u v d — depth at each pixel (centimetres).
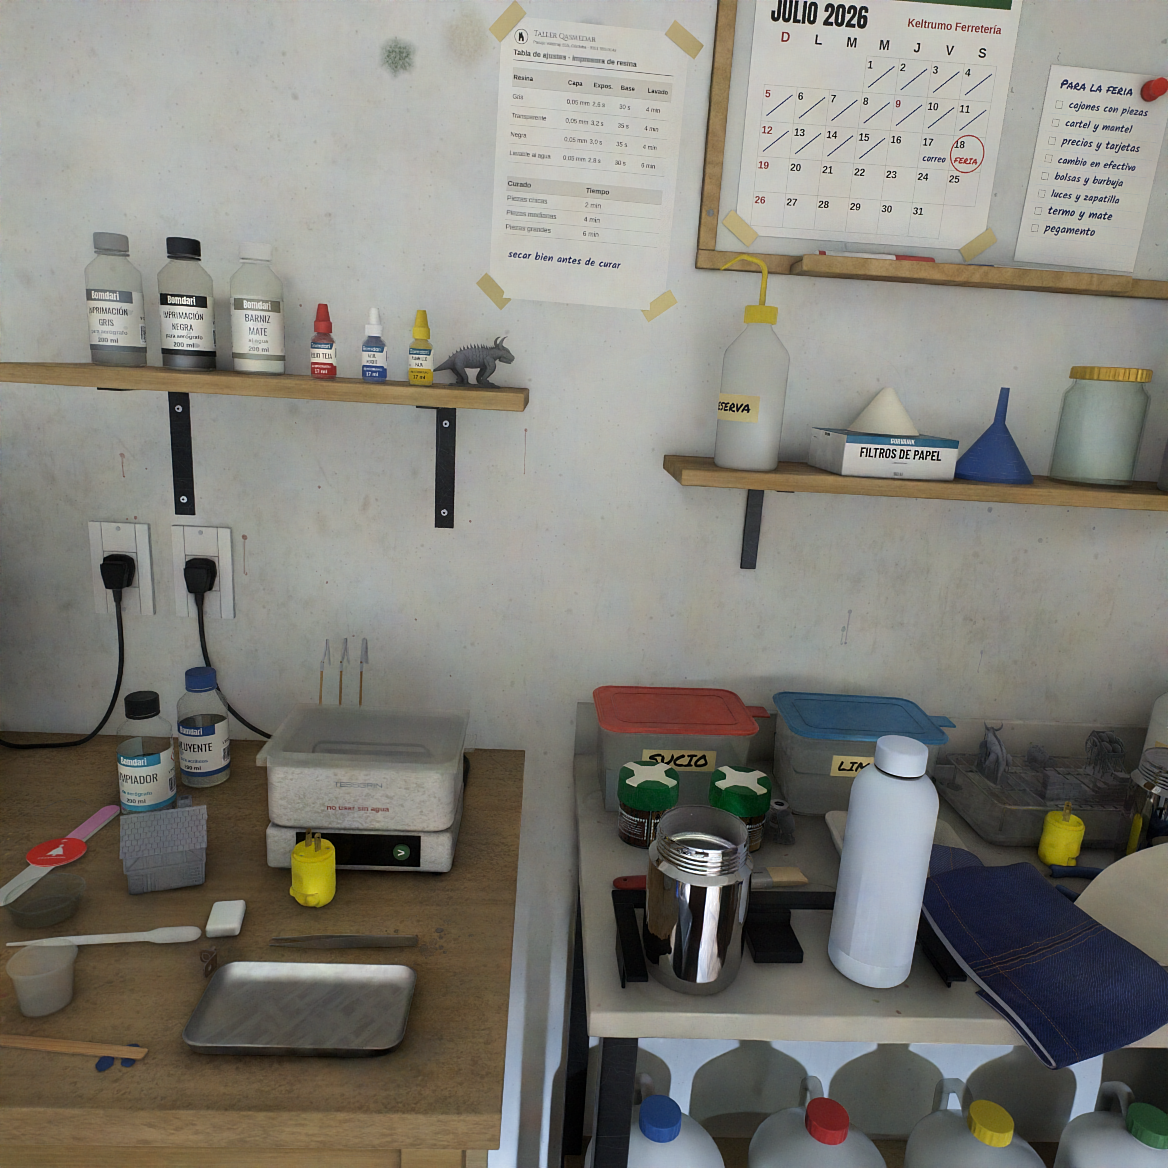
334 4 94.4
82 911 77.4
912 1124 135.4
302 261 100.8
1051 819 93.9
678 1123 100.0
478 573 110.8
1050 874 91.7
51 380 83.9
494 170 99.2
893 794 69.5
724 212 100.1
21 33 93.9
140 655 111.7
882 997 72.6
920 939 76.3
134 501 106.8
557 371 105.0
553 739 116.9
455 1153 63.0
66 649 111.1
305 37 95.1
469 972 72.6
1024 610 115.0
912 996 72.9
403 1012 67.1
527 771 117.9
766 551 111.6
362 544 109.3
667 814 74.1
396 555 109.8
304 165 98.3
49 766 103.0
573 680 114.9
